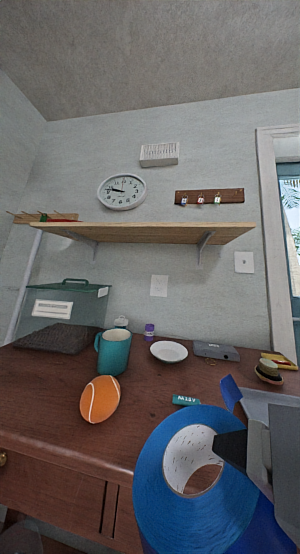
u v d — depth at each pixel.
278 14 0.529
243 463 0.086
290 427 0.082
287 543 0.076
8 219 0.787
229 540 0.071
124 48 0.632
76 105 0.866
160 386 0.305
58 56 0.667
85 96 0.817
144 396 0.279
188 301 0.575
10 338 0.591
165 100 0.815
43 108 0.892
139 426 0.225
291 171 0.797
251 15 0.535
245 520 0.075
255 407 0.267
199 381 0.325
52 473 0.210
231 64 0.662
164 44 0.614
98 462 0.182
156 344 0.447
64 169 0.847
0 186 0.744
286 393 0.305
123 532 0.184
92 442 0.201
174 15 0.543
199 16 0.543
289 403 0.276
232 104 0.769
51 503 0.202
